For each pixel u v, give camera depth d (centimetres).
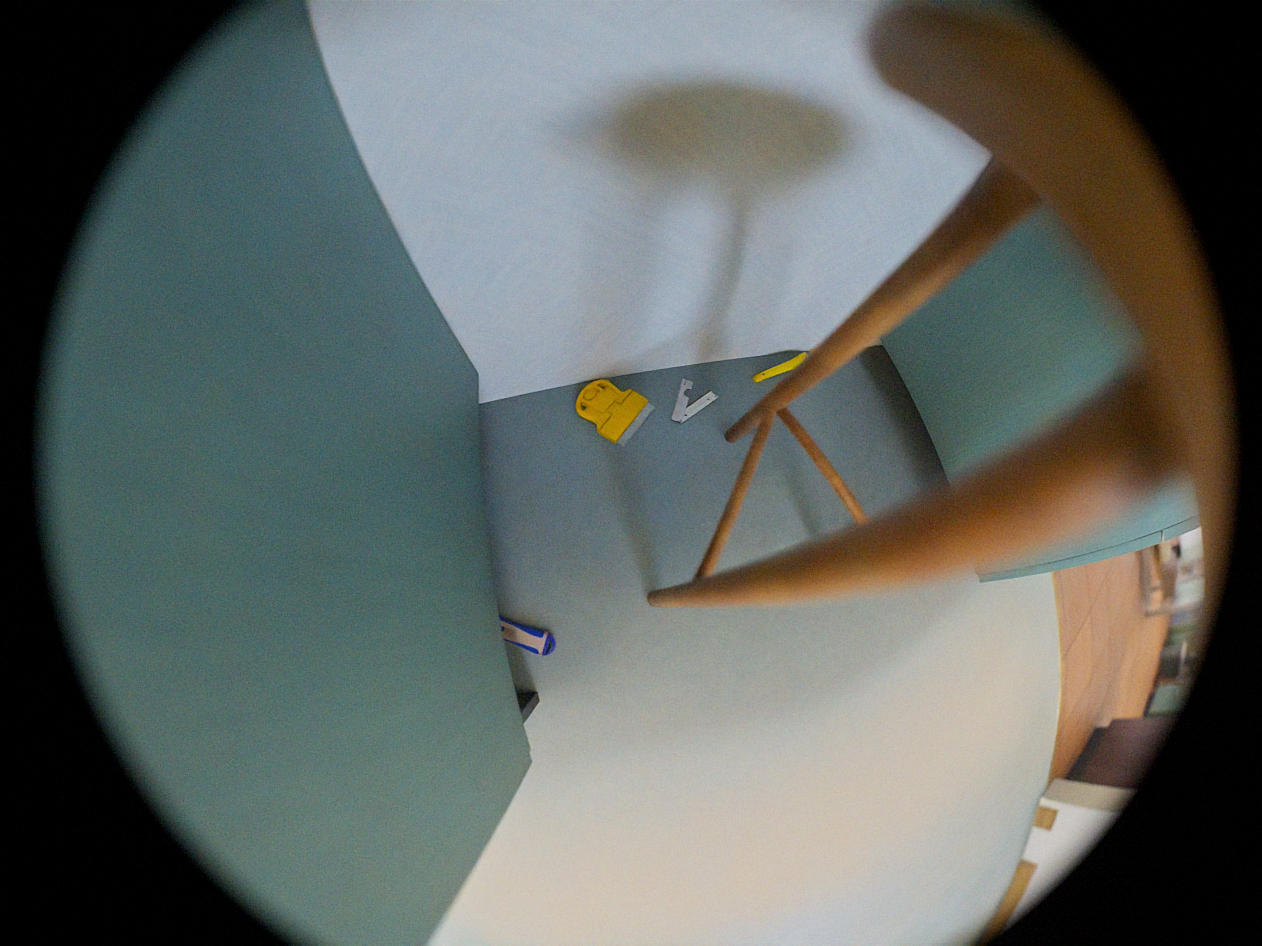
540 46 14.6
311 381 15.6
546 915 24.3
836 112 22.0
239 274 8.5
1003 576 37.1
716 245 40.9
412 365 30.7
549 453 60.4
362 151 17.4
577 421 62.9
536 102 19.7
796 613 51.4
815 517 57.8
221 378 8.3
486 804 19.0
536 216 31.7
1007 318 31.4
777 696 45.9
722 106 22.5
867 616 50.9
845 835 32.3
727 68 18.4
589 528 55.8
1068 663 38.9
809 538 56.3
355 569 17.2
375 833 7.5
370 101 13.4
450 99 16.7
